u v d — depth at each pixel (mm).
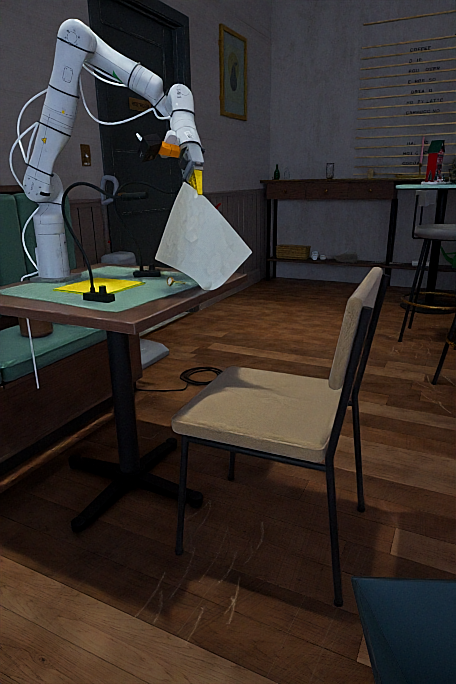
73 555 1424
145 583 1321
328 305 4173
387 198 4418
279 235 5262
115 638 1163
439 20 4059
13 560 1408
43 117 1373
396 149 4498
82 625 1198
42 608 1248
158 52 3281
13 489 1734
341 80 4529
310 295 4539
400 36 4217
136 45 3070
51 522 1563
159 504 1642
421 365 2814
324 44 4501
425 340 3241
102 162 2805
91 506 1569
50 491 1720
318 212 4997
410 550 1422
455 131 4247
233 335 3410
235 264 1357
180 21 3284
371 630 749
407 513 1578
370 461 1871
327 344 3194
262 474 1801
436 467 1825
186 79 3442
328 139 4738
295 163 4951
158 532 1511
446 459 1876
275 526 1530
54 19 2368
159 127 3404
